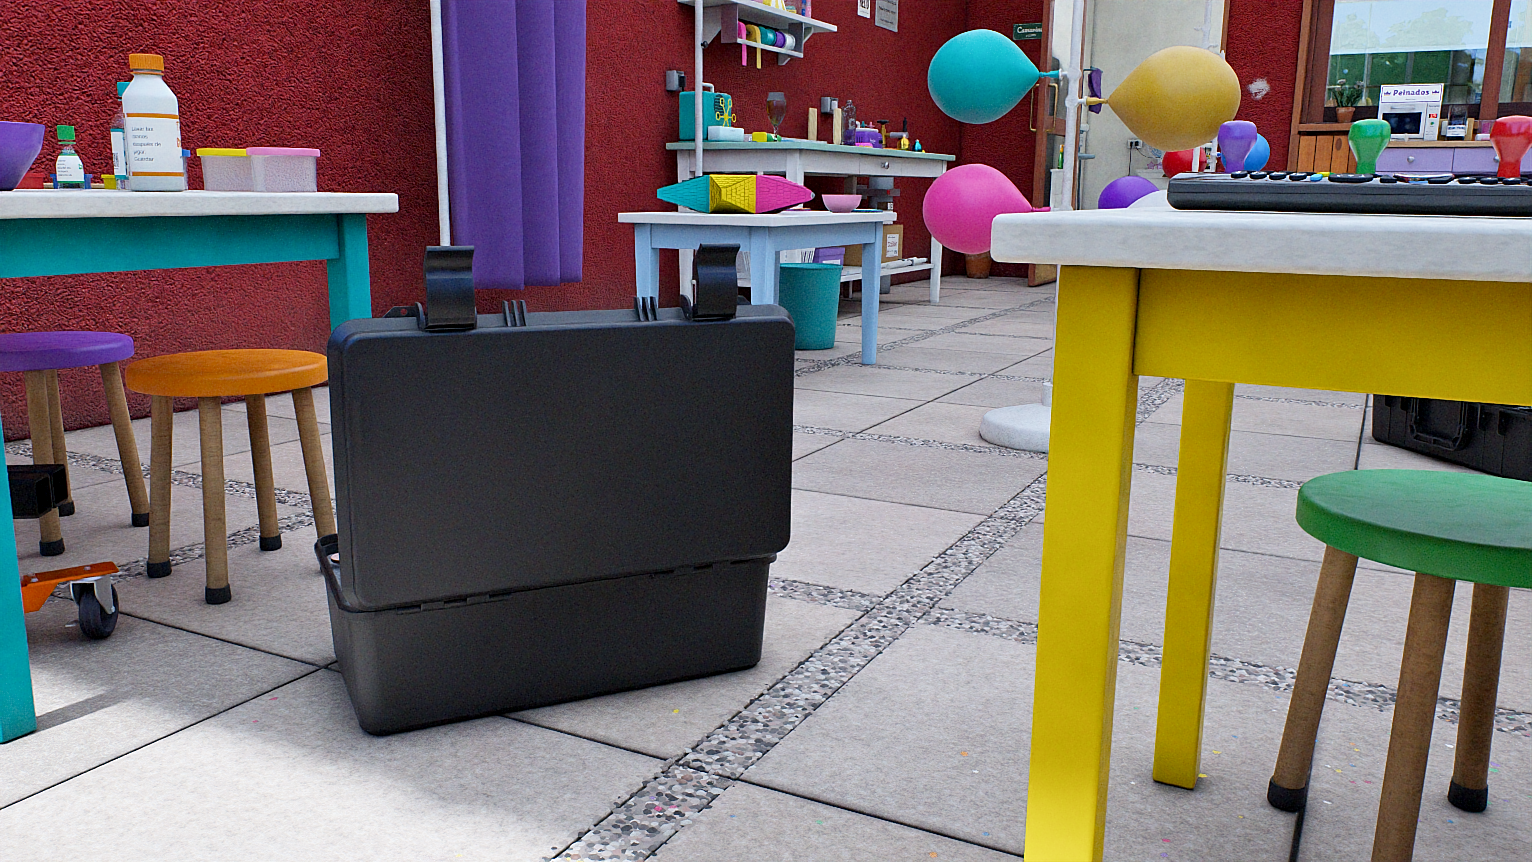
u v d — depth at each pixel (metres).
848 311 5.701
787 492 1.349
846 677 1.426
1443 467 2.558
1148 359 0.636
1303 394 3.478
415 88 3.627
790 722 1.304
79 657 1.458
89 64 2.728
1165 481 2.409
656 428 1.263
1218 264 0.573
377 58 3.482
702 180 3.432
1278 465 2.558
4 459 1.201
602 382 1.226
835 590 1.733
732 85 5.316
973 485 2.357
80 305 2.767
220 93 3.035
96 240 1.275
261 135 3.157
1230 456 2.641
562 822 1.092
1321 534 0.979
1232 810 1.126
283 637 1.528
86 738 1.246
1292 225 0.555
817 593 1.717
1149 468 2.525
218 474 1.632
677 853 1.043
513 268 3.541
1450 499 1.007
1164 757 1.167
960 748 1.245
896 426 2.939
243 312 3.163
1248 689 1.401
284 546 1.911
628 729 1.279
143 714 1.304
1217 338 0.618
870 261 3.903
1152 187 4.376
